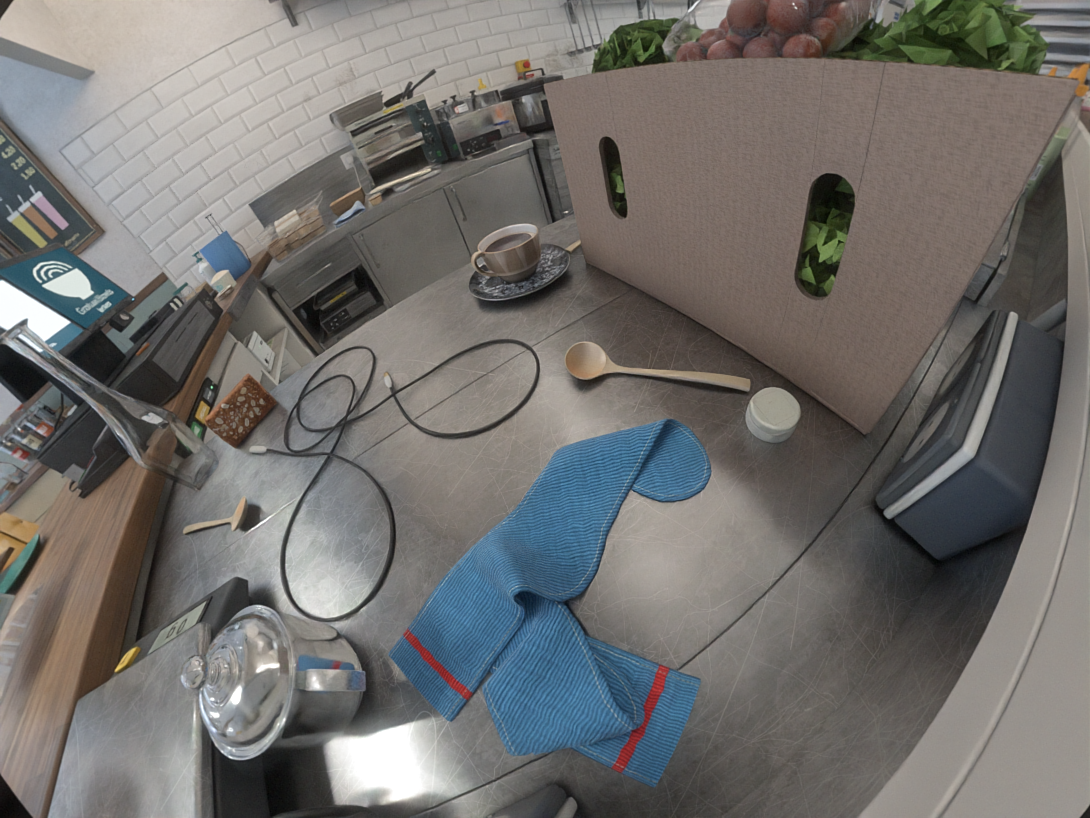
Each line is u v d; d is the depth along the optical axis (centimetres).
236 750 9.7
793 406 22.8
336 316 145.3
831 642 14.1
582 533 22.6
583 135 29.4
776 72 12.7
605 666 16.5
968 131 7.4
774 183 17.6
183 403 49.6
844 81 10.3
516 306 42.3
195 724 11.5
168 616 23.2
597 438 26.0
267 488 32.6
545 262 47.3
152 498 34.1
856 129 11.4
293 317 128.8
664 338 33.0
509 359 36.2
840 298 18.1
